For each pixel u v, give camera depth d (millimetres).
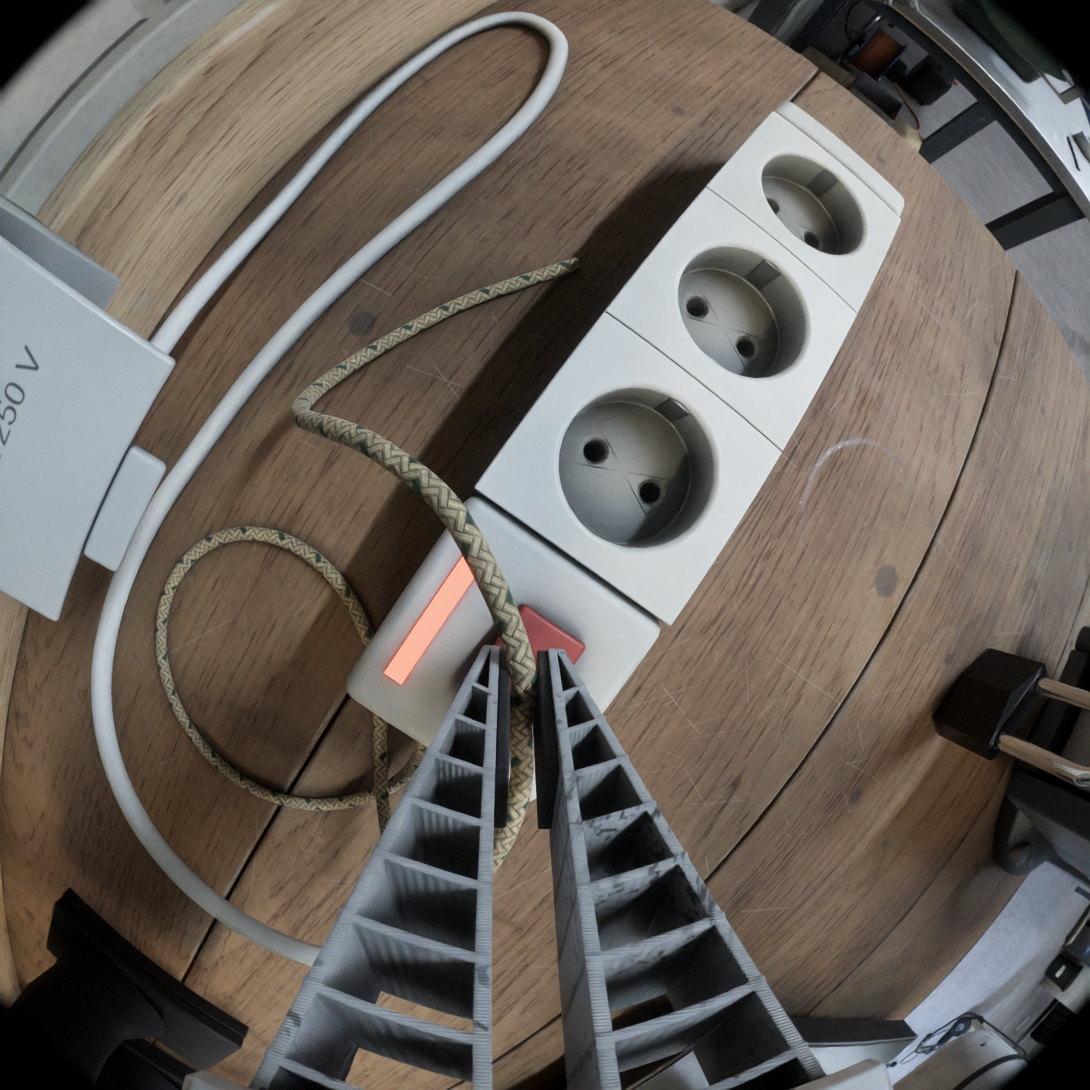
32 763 161
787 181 148
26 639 159
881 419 190
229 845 174
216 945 175
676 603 134
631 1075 166
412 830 63
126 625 166
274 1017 180
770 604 189
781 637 191
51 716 162
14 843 159
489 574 92
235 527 166
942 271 191
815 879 201
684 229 129
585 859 56
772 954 203
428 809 61
